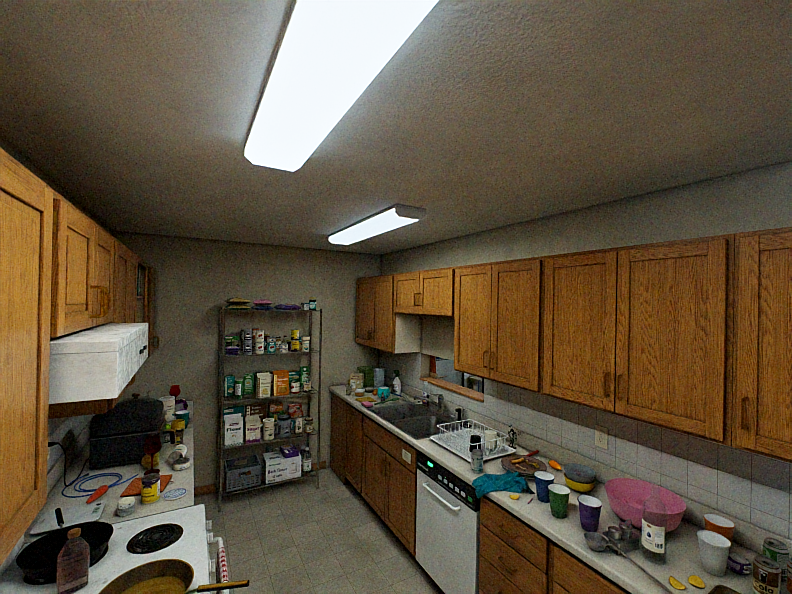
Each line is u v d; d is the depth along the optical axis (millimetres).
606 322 1671
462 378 5014
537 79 917
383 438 2942
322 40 697
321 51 728
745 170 1498
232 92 1001
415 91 980
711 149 1305
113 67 901
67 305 992
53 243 898
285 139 1131
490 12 709
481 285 2410
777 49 795
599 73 889
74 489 1815
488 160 1443
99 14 732
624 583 1292
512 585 1754
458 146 1319
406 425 2973
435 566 2295
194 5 705
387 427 2857
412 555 2704
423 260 3604
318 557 2664
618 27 741
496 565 1845
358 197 1993
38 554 1334
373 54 734
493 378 2288
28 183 726
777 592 1191
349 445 3587
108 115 1141
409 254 3839
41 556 1325
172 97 1031
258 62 872
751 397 1235
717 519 1489
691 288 1396
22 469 731
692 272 1394
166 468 2062
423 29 756
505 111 1073
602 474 1987
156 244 3295
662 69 870
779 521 1399
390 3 608
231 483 3302
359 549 2758
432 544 2328
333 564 2597
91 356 919
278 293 3823
